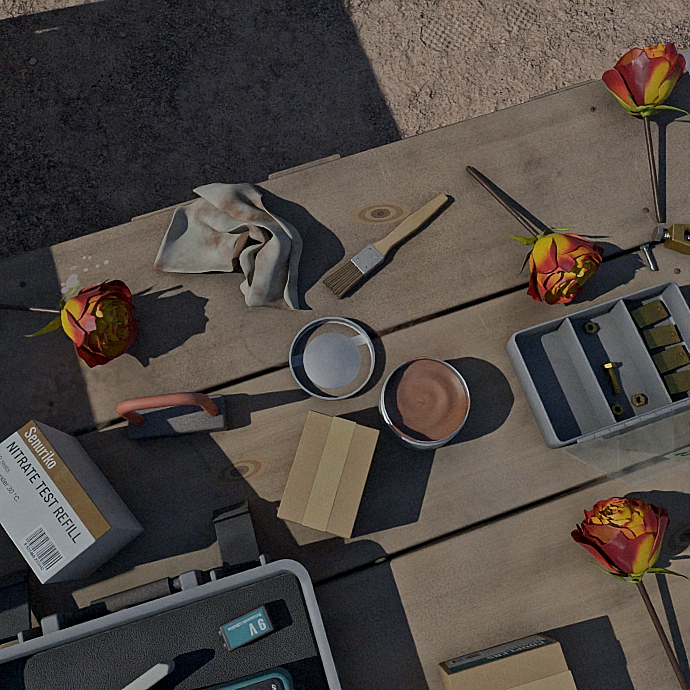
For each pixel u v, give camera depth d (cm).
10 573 71.1
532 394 73.9
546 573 71.4
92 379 76.9
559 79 153.2
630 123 86.7
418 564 71.6
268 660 66.9
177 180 145.5
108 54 154.3
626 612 70.4
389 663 68.9
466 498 73.5
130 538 70.3
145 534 72.2
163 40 155.5
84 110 150.0
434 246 81.7
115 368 77.3
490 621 70.1
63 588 70.7
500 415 76.1
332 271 80.8
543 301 79.9
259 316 79.1
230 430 75.4
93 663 66.7
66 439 70.3
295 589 68.7
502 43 155.8
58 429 75.3
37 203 143.8
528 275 80.8
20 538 61.3
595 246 74.9
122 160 146.8
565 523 72.9
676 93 88.0
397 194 83.6
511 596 70.8
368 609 70.3
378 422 75.8
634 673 68.8
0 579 69.4
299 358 77.7
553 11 158.5
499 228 82.5
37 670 66.5
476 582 71.1
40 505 62.1
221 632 66.1
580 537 70.8
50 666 66.6
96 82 152.2
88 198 144.2
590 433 71.6
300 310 79.4
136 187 145.0
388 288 80.2
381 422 75.4
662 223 82.8
